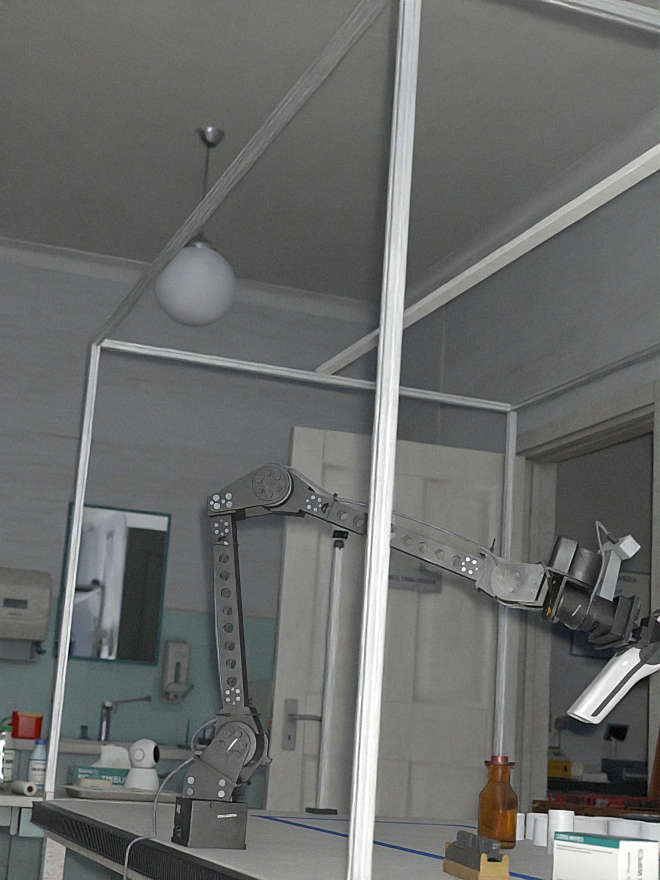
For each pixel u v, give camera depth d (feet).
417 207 18.352
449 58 14.367
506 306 18.601
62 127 16.632
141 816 8.948
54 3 13.799
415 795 16.210
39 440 20.450
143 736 20.162
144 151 17.161
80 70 15.164
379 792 16.050
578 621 6.730
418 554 6.927
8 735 12.834
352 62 14.586
